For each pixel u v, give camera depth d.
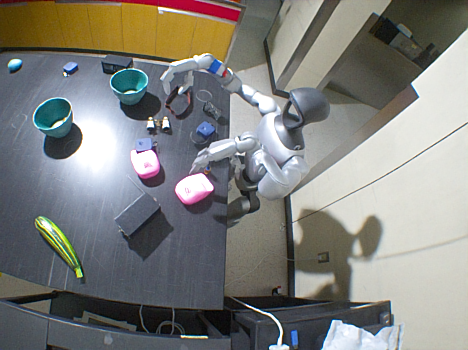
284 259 1.691
